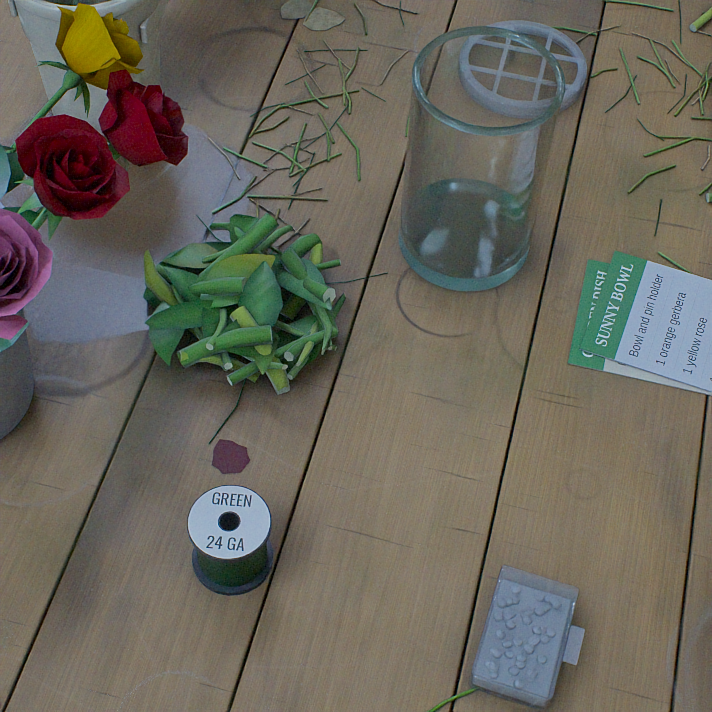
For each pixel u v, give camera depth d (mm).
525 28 1131
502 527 846
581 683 786
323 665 787
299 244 950
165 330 911
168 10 1130
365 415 893
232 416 889
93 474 859
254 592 814
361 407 896
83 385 900
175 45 1104
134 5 917
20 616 799
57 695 771
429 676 785
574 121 1066
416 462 872
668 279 968
